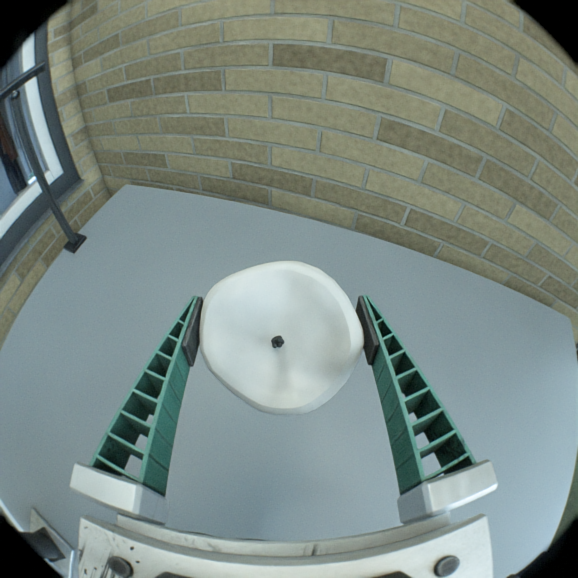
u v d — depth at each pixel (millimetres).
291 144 582
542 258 494
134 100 573
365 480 329
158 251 568
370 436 371
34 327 430
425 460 342
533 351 449
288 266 122
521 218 460
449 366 438
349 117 480
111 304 483
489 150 394
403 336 473
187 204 666
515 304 525
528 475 283
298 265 122
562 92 176
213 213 644
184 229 610
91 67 465
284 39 371
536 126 286
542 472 275
